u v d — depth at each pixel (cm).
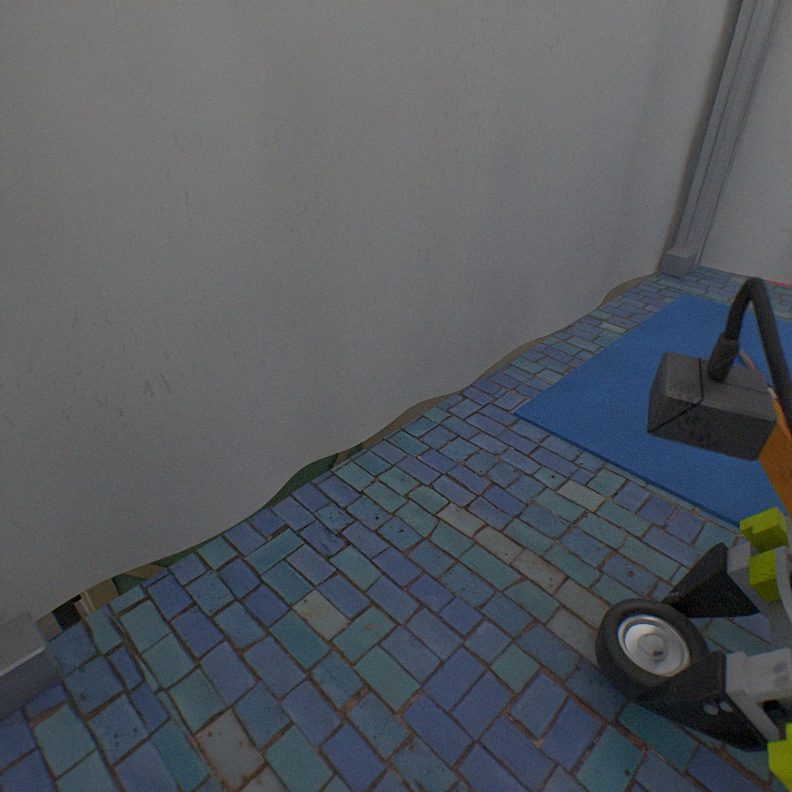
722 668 25.7
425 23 40.5
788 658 24.4
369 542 43.5
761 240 86.7
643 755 30.6
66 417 33.4
